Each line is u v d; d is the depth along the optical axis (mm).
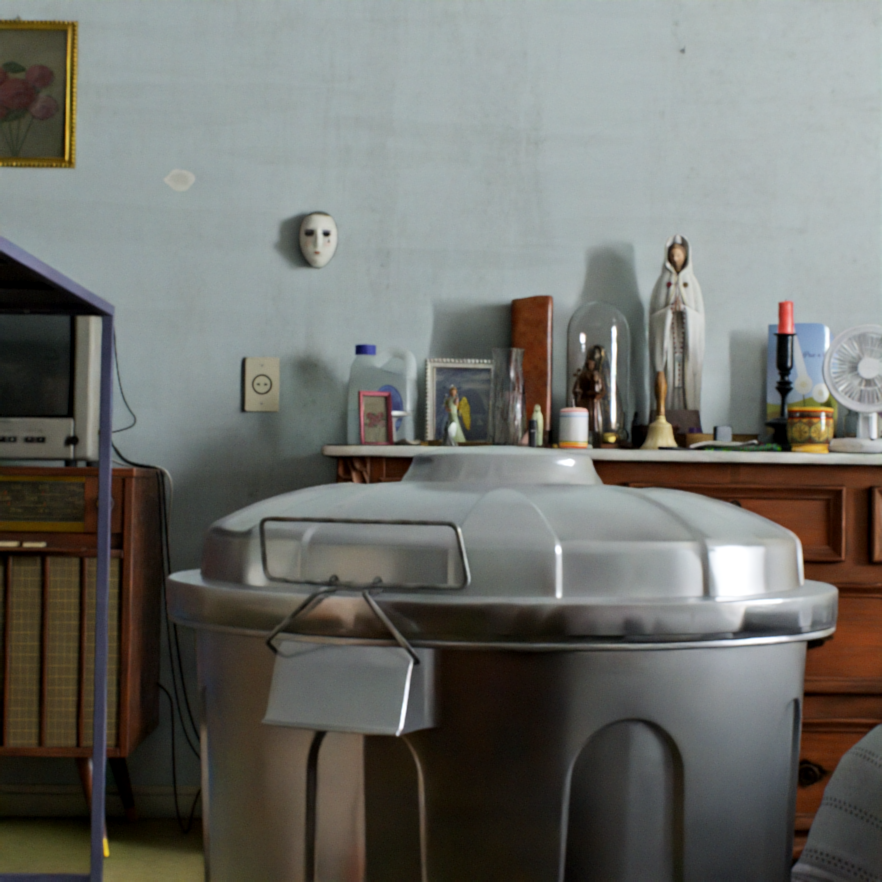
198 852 3429
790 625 1244
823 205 3852
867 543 3331
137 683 3449
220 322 3809
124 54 3817
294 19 3829
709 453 3283
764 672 1264
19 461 3790
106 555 3085
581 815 1189
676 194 3844
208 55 3822
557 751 1179
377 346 3817
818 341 3744
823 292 3848
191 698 3788
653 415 3699
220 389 3805
